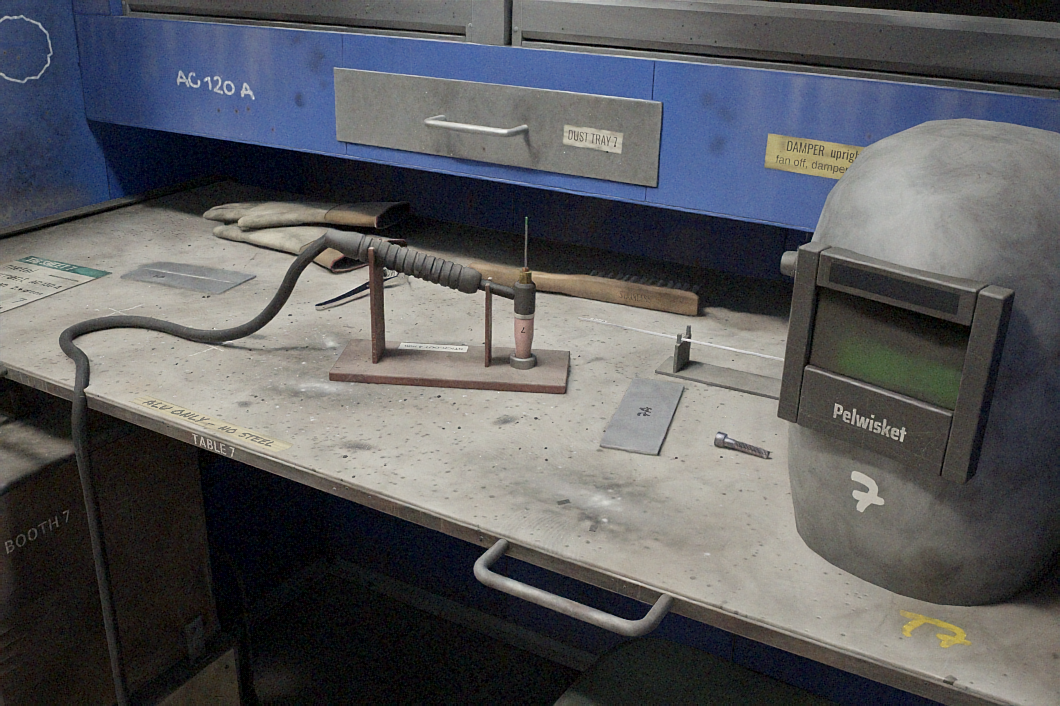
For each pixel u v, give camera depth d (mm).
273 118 1307
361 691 1894
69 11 1432
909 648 634
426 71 1169
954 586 664
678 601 687
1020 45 876
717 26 1003
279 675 1927
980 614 667
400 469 830
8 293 1189
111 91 1443
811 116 970
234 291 1221
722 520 770
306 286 1245
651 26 1037
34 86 1410
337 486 819
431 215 1818
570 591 1944
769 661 1769
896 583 682
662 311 1192
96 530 997
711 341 1111
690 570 708
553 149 1117
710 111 1018
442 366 1003
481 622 2088
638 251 1637
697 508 786
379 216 1373
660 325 1152
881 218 607
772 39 981
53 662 1154
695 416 936
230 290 1224
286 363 1024
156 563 1262
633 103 1053
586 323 1152
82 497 1139
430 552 2099
